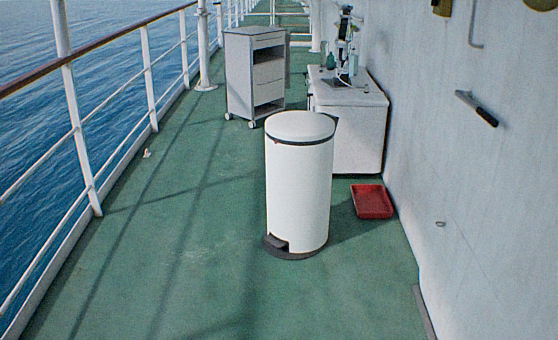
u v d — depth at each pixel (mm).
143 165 3073
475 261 1306
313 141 1839
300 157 1867
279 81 3728
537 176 941
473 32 1277
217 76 5416
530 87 956
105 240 2226
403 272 2026
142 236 2275
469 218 1369
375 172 2819
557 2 793
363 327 1711
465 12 1324
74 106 2070
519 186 1033
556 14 812
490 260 1196
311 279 1992
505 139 1110
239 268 2059
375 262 2101
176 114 4087
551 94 863
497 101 1149
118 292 1863
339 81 2820
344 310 1805
